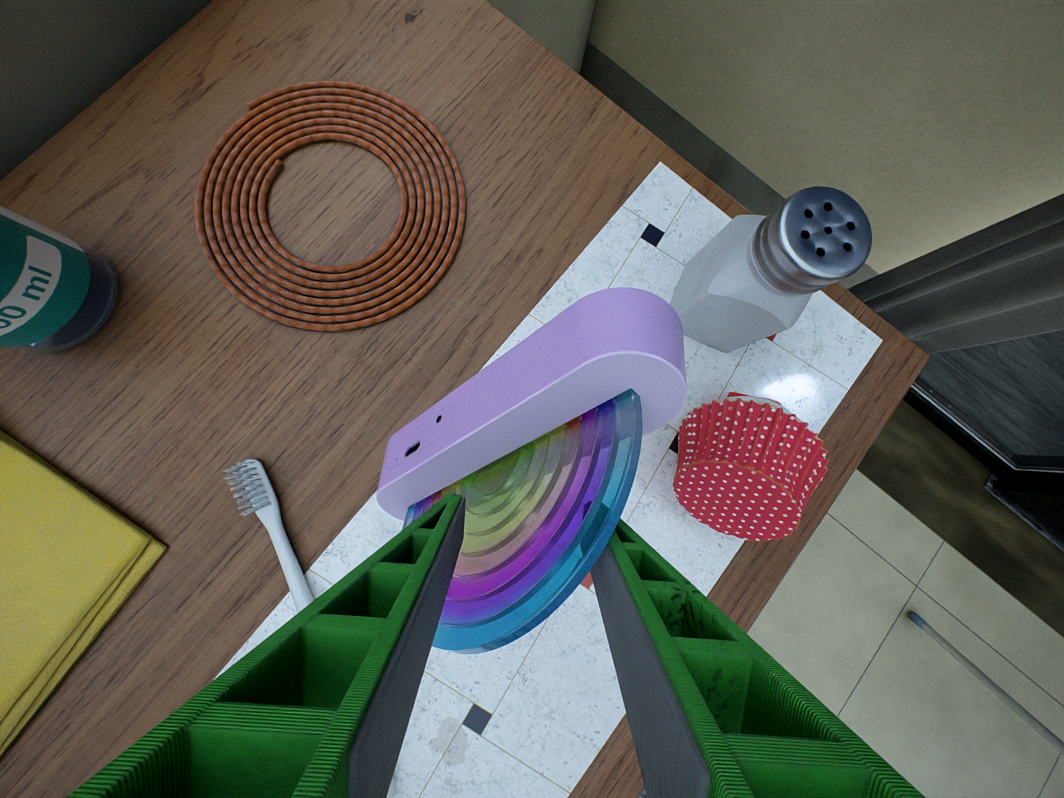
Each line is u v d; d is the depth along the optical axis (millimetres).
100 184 240
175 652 213
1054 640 1021
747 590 239
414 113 256
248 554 222
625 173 265
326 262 244
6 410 222
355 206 250
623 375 100
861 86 529
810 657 973
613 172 265
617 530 100
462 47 268
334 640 56
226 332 235
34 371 225
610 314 103
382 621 58
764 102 620
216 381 231
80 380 226
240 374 233
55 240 201
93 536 211
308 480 228
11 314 189
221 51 255
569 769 219
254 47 257
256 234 239
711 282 196
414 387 239
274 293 240
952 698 986
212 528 222
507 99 266
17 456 215
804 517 246
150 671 212
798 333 259
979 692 992
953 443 1065
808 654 974
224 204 240
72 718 207
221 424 229
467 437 122
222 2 259
